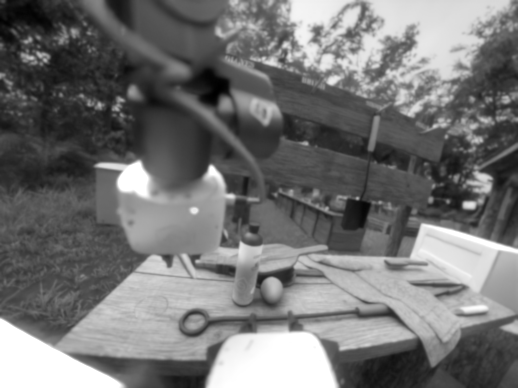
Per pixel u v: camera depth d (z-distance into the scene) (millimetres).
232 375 94
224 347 129
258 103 116
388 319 357
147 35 64
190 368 222
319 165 618
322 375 91
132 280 351
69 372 142
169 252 168
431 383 660
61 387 129
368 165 623
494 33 9001
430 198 7314
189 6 70
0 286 742
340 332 309
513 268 866
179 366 218
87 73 3331
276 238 2518
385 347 294
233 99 104
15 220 1345
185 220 136
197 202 120
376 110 595
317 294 428
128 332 236
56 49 2965
